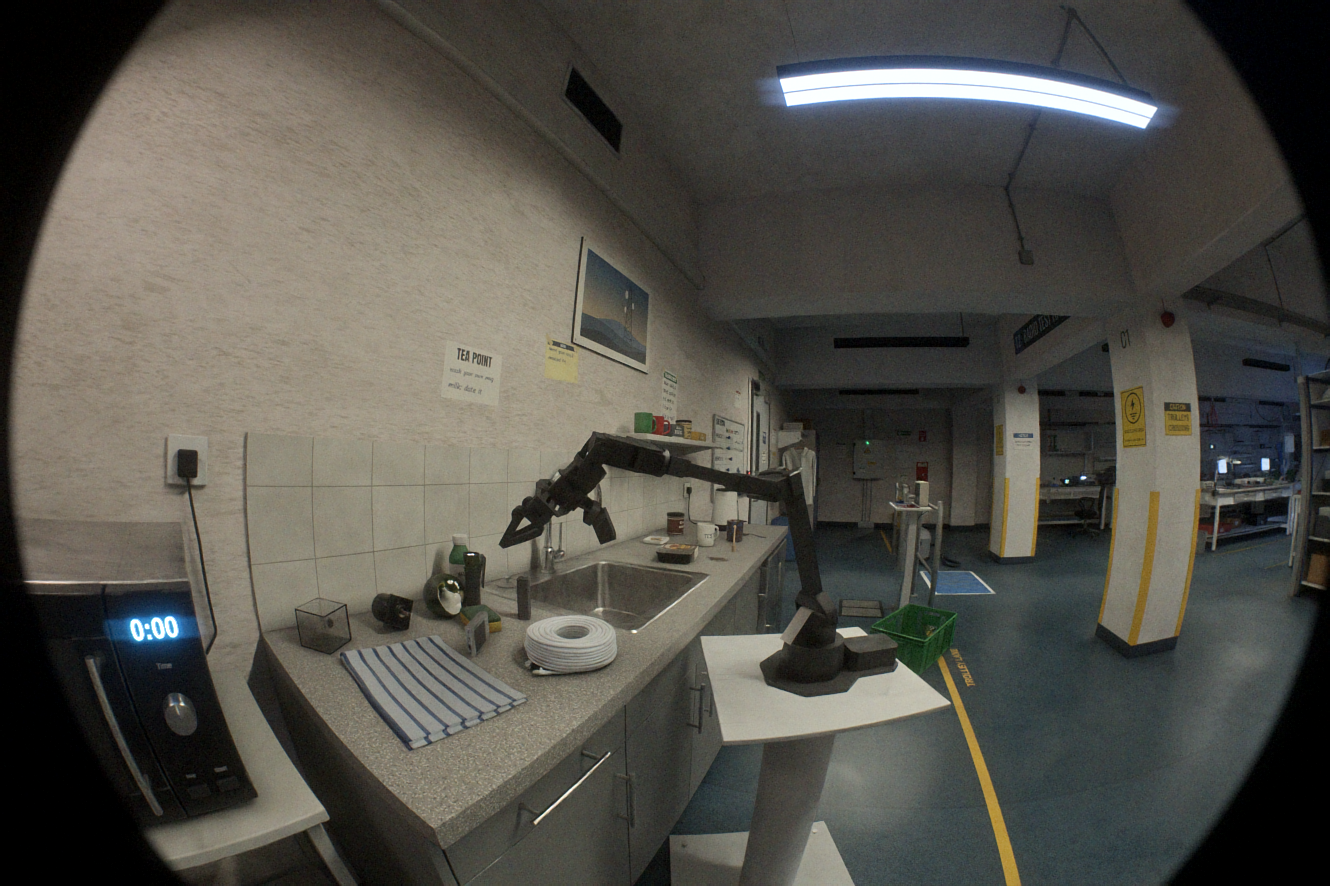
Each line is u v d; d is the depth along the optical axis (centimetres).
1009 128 141.8
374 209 72.6
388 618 65.0
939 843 74.0
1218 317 114.8
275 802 19.9
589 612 135.2
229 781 15.7
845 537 662.2
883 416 760.8
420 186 83.3
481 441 110.5
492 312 112.7
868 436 765.7
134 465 28.1
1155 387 142.7
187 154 27.3
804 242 246.9
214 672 35.3
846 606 330.9
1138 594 140.3
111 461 23.5
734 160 223.9
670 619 92.5
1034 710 129.7
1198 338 277.0
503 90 97.0
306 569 60.3
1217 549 221.4
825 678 69.8
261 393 53.6
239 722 28.7
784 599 361.0
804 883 71.1
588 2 109.4
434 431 95.4
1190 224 82.0
